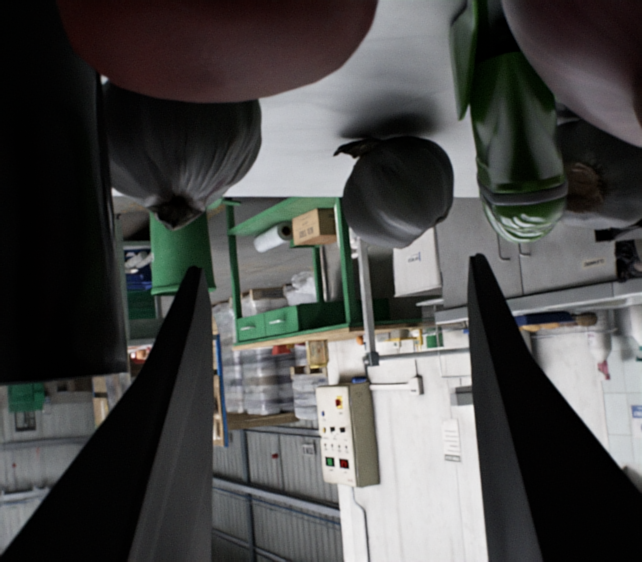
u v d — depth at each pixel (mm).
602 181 336
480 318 151
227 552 18676
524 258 2501
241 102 244
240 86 73
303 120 327
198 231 4890
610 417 3128
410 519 4446
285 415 13481
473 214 2714
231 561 18457
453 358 4025
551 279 2401
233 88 73
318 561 14475
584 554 116
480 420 161
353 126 342
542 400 135
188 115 231
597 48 119
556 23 122
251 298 10859
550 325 2735
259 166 395
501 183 191
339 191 471
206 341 167
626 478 124
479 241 2693
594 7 115
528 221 191
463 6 232
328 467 4950
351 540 5064
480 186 226
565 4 119
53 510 127
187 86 73
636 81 115
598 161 334
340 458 4798
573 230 2313
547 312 2758
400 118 336
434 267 3166
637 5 111
